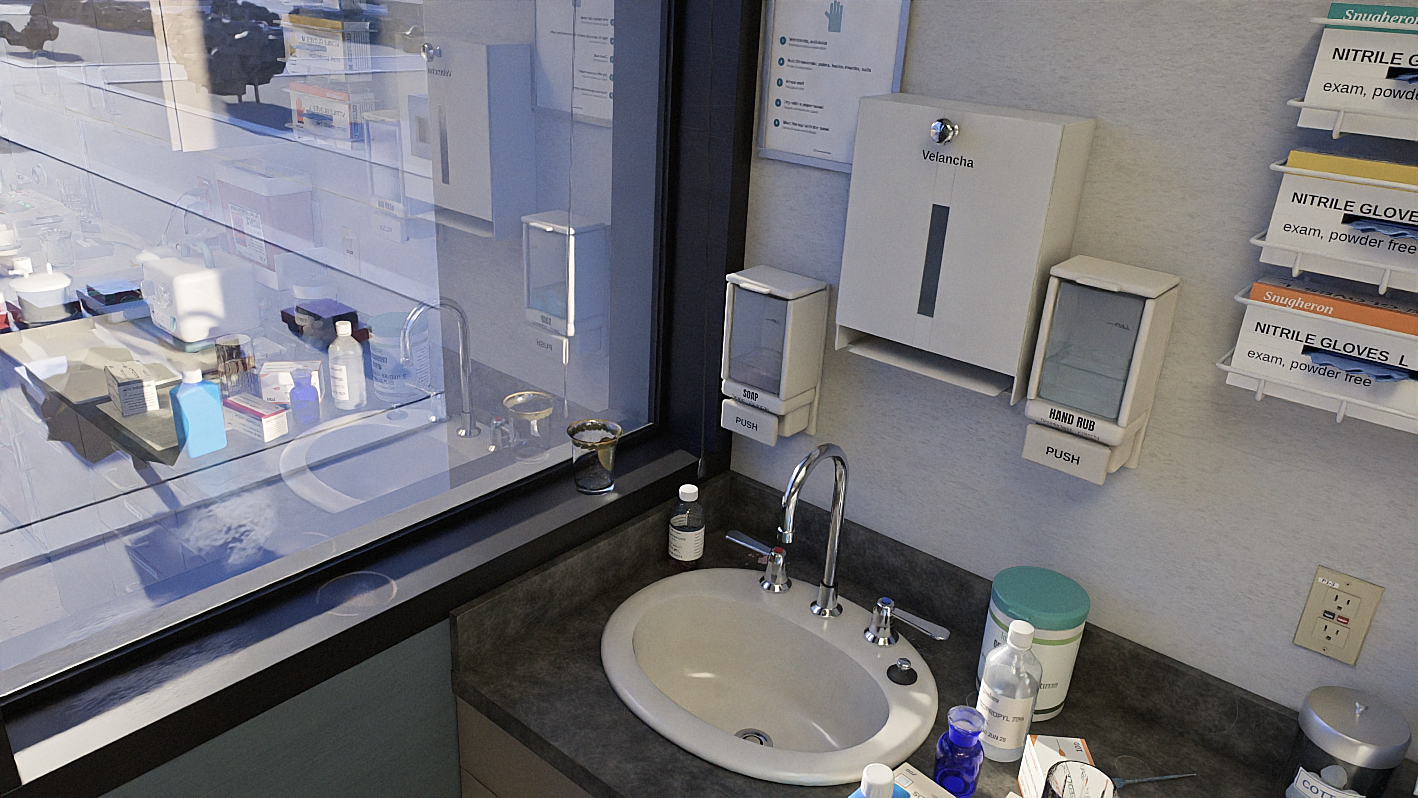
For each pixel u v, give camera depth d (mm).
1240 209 1175
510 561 1453
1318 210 1054
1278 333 1111
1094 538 1407
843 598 1613
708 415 1760
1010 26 1289
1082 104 1258
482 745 1436
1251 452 1241
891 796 1045
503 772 1418
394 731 1380
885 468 1607
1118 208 1264
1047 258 1259
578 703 1378
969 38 1327
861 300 1417
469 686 1405
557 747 1298
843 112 1474
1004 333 1290
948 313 1334
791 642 1563
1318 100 1027
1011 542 1495
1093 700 1442
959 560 1563
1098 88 1240
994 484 1486
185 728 1124
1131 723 1401
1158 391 1294
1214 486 1281
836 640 1511
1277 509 1239
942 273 1324
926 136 1285
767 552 1620
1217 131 1168
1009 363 1297
